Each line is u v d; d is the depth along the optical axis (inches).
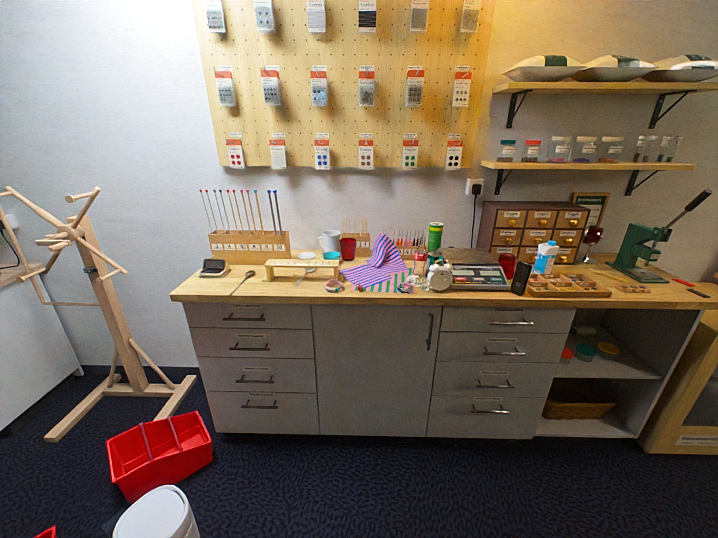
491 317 48.81
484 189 59.82
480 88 51.94
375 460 59.70
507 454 60.93
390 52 50.16
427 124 54.32
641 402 58.76
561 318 48.79
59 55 52.33
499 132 55.71
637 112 53.96
